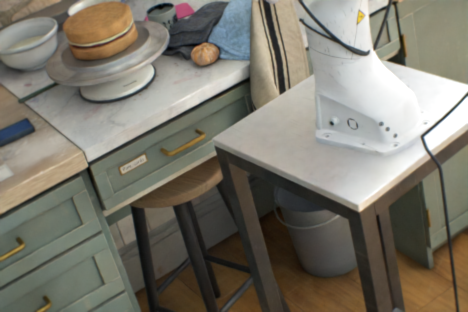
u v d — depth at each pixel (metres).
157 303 2.456
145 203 2.136
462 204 2.583
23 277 1.860
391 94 1.567
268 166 1.620
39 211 1.824
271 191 3.007
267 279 1.904
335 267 2.671
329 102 1.601
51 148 1.855
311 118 1.712
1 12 2.362
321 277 2.708
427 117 1.609
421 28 2.244
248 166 1.681
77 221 1.889
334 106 1.598
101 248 1.939
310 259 2.674
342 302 2.597
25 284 1.865
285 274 2.757
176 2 2.356
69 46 1.961
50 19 2.229
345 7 1.516
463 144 1.600
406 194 2.536
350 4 1.512
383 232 2.112
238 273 2.811
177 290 2.808
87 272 1.949
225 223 2.946
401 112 1.562
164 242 2.836
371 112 1.554
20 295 1.868
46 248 1.863
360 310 2.553
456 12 2.294
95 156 1.837
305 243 2.635
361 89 1.566
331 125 1.615
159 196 2.127
